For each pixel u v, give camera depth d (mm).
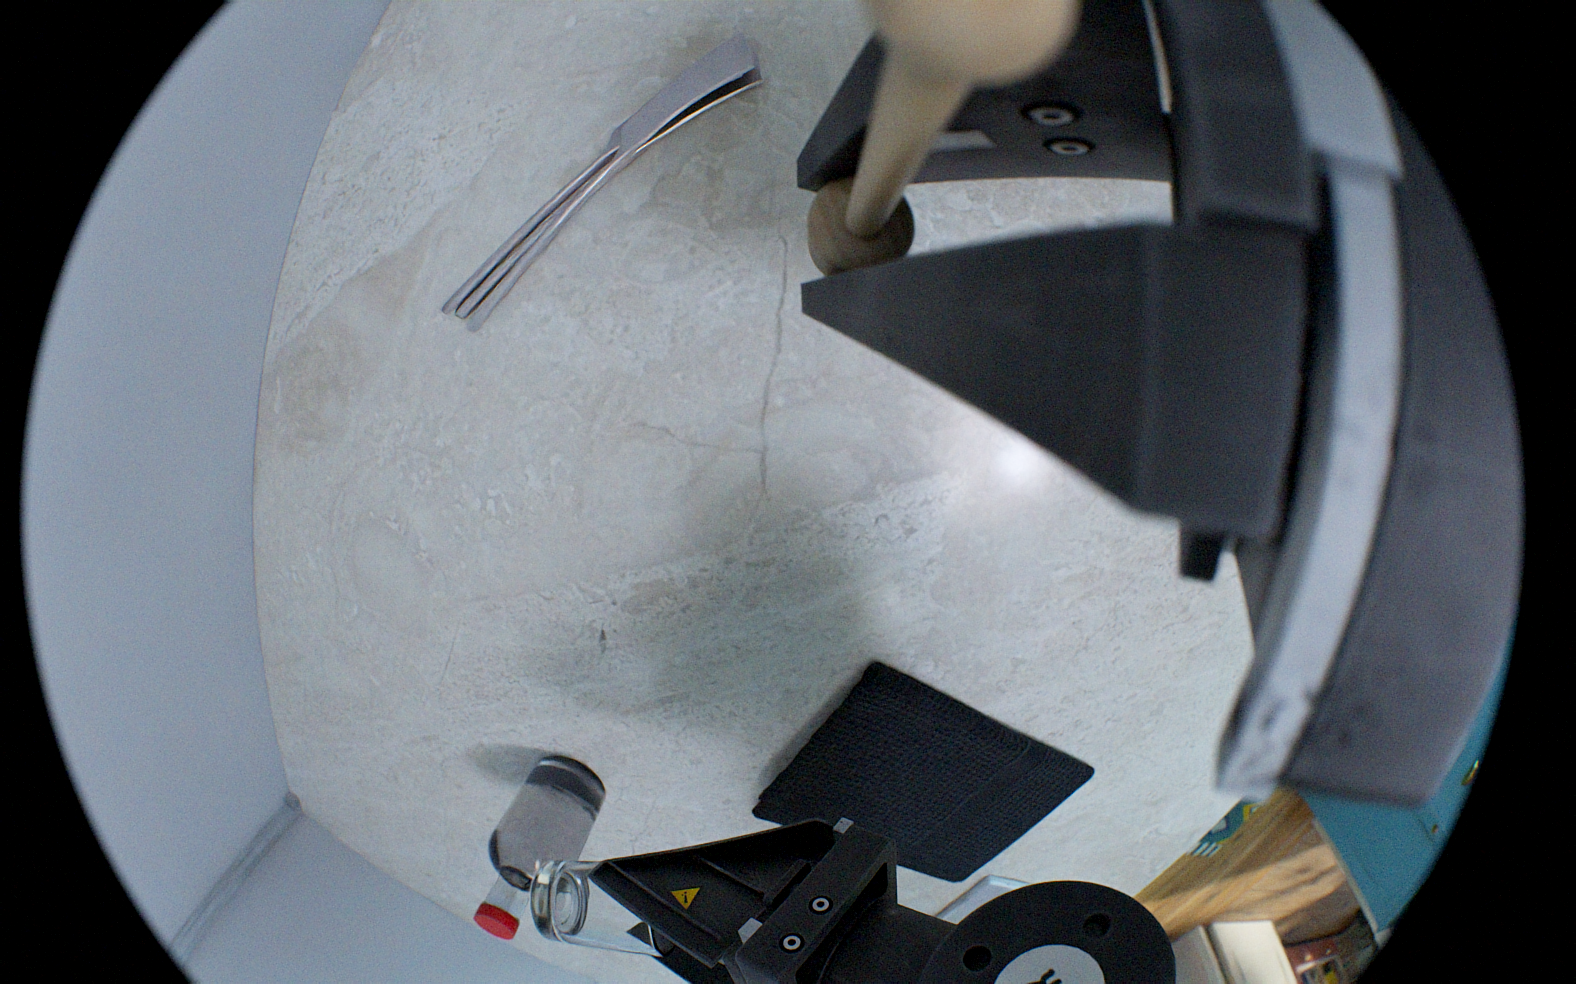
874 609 337
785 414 305
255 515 376
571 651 371
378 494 350
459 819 465
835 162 87
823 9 226
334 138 264
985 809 372
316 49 198
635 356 302
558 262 288
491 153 268
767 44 237
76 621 164
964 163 83
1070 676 339
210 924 292
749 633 351
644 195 272
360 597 384
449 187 276
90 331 135
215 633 354
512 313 300
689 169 266
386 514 355
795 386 299
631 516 333
